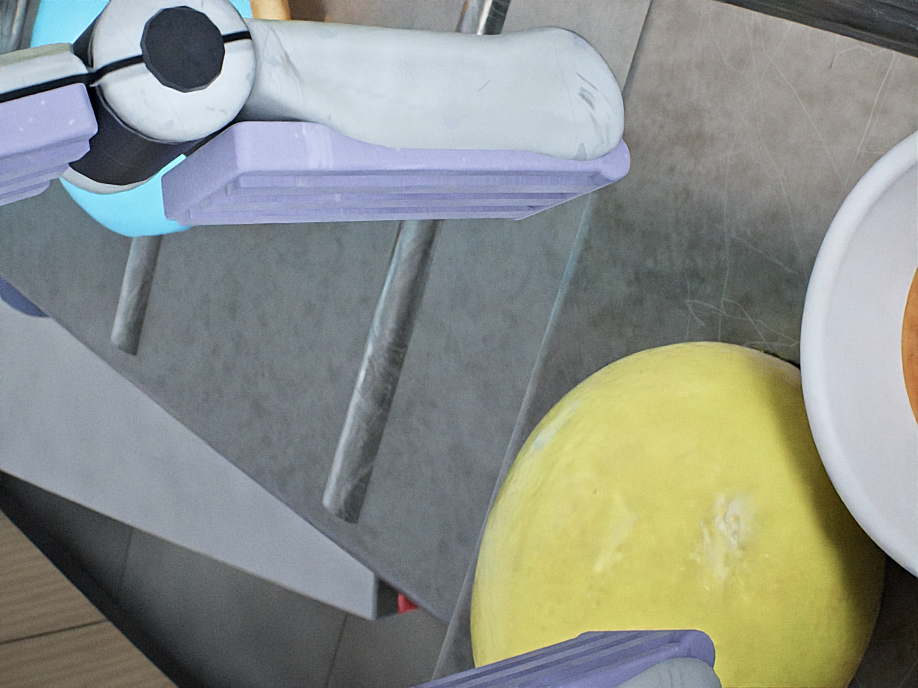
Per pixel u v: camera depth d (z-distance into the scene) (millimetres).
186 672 1806
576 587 188
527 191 114
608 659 108
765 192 233
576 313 261
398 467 365
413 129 103
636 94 249
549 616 191
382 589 581
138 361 436
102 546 1919
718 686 111
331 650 1624
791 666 185
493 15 334
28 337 741
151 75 92
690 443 189
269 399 397
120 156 97
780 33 229
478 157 107
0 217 488
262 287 396
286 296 390
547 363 266
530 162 110
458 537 353
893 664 222
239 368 404
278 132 98
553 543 193
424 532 361
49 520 2007
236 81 95
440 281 352
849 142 223
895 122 217
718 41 237
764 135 233
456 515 353
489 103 107
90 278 452
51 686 1562
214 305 410
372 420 367
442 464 355
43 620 1681
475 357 346
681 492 186
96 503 707
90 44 93
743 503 184
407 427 362
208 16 95
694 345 209
